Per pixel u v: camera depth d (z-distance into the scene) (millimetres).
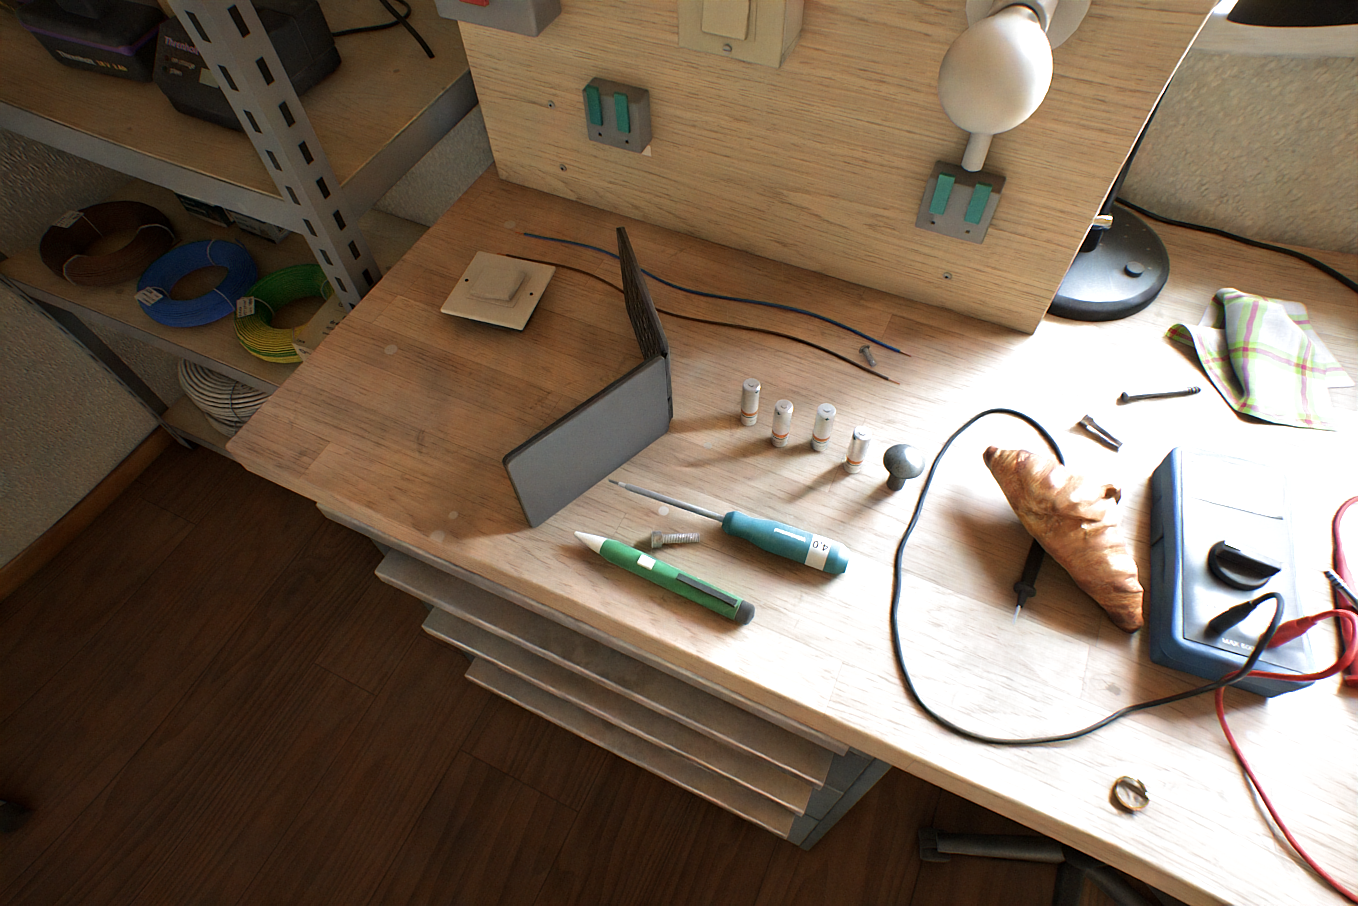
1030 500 548
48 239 1287
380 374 694
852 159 634
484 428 657
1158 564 552
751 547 586
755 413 637
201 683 1438
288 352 1146
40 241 1347
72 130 802
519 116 758
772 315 719
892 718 513
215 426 1589
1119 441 620
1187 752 496
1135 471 613
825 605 558
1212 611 505
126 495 1675
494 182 841
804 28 566
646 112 677
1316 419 634
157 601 1533
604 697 884
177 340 1211
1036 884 1216
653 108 681
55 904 1261
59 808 1333
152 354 1640
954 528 590
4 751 1390
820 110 612
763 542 570
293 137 665
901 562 573
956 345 691
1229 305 674
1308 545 574
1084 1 459
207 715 1404
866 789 771
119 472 1653
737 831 1272
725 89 635
